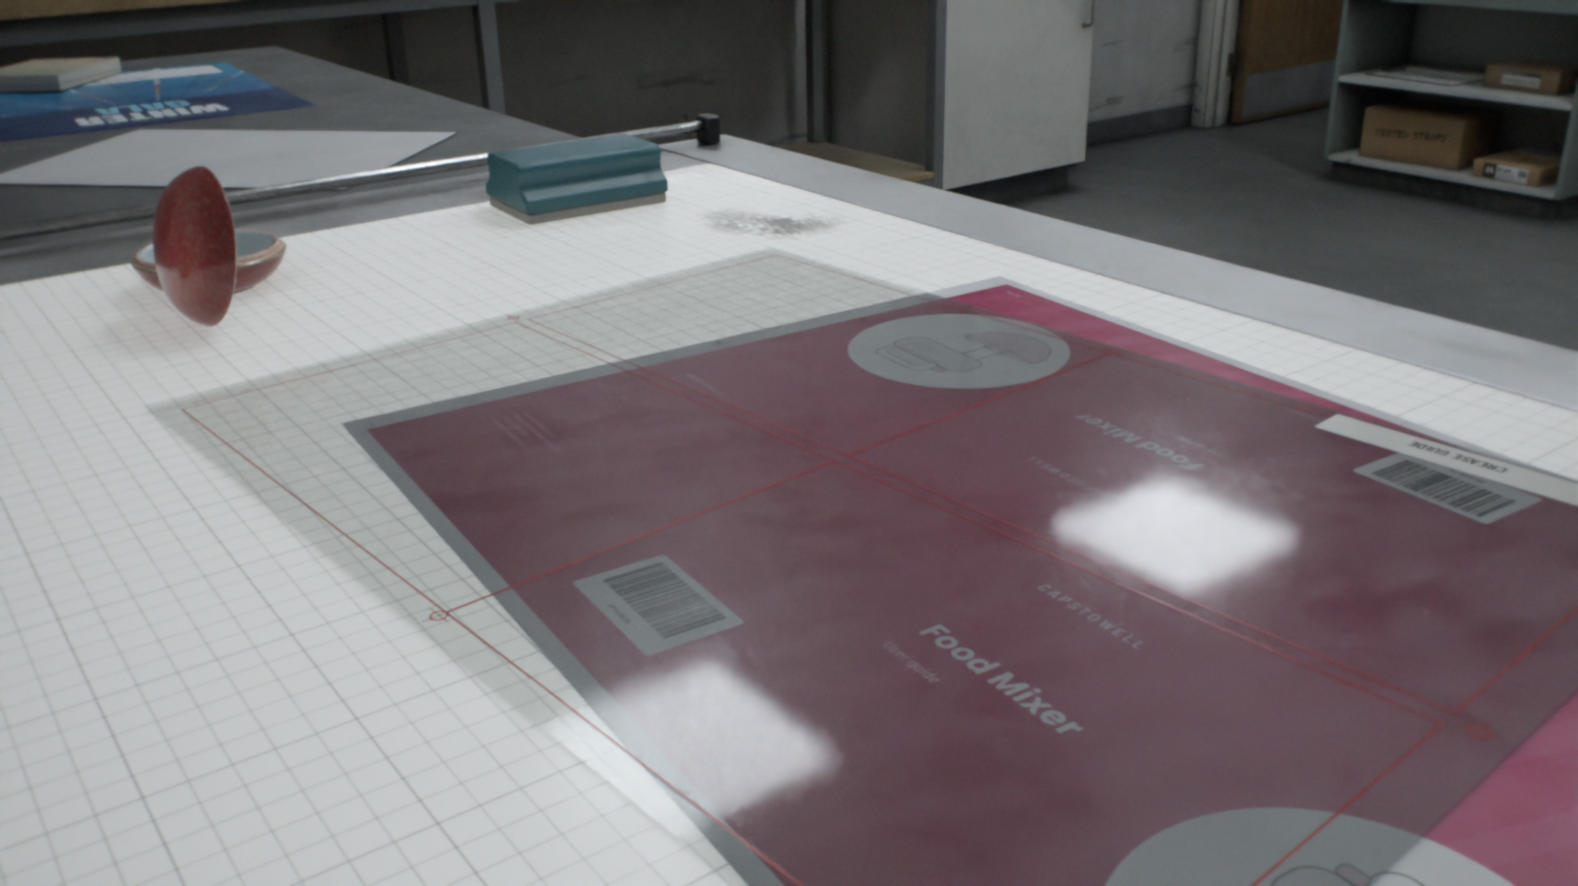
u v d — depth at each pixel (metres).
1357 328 0.587
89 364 0.585
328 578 0.406
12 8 2.485
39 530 0.440
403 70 3.543
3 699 0.351
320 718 0.340
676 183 0.875
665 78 4.139
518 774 0.317
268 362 0.582
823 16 4.409
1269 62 5.617
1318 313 0.606
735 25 4.226
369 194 0.865
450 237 0.765
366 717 0.340
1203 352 0.563
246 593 0.399
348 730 0.335
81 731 0.337
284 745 0.330
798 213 0.796
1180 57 5.487
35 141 1.275
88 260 0.736
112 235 0.785
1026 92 4.343
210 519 0.444
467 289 0.672
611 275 0.689
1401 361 0.551
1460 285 3.585
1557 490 0.436
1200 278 0.658
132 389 0.556
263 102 1.447
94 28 2.601
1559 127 4.432
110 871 0.290
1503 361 0.546
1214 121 5.602
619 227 0.776
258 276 0.668
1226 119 5.653
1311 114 5.809
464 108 1.385
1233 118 5.635
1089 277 0.666
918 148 4.228
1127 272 0.670
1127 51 5.295
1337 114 4.632
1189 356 0.559
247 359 0.586
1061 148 4.516
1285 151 5.146
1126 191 4.625
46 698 0.351
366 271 0.706
